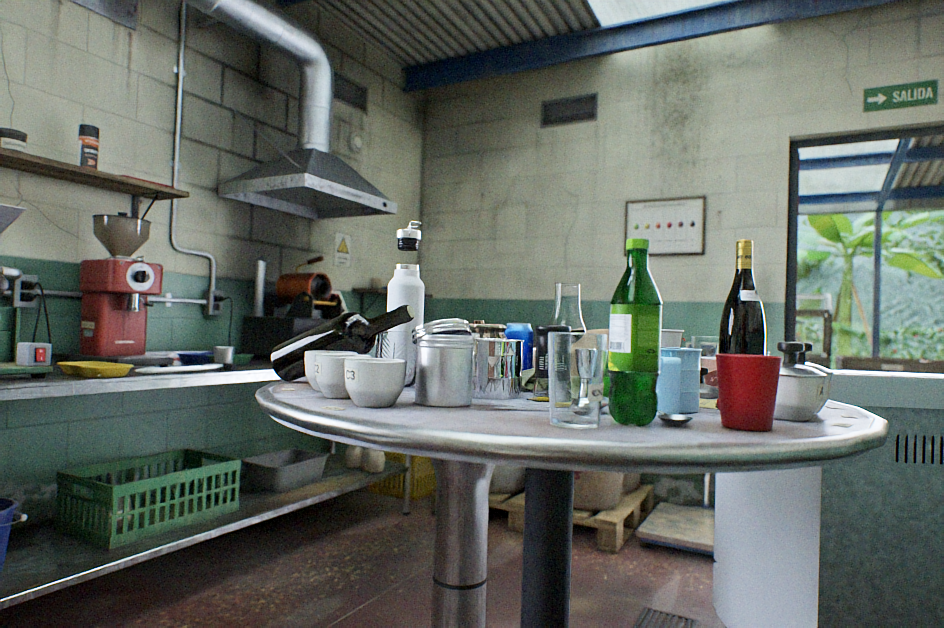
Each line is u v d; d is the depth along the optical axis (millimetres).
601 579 2446
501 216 3967
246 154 2936
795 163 3232
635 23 3340
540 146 3851
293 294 2859
